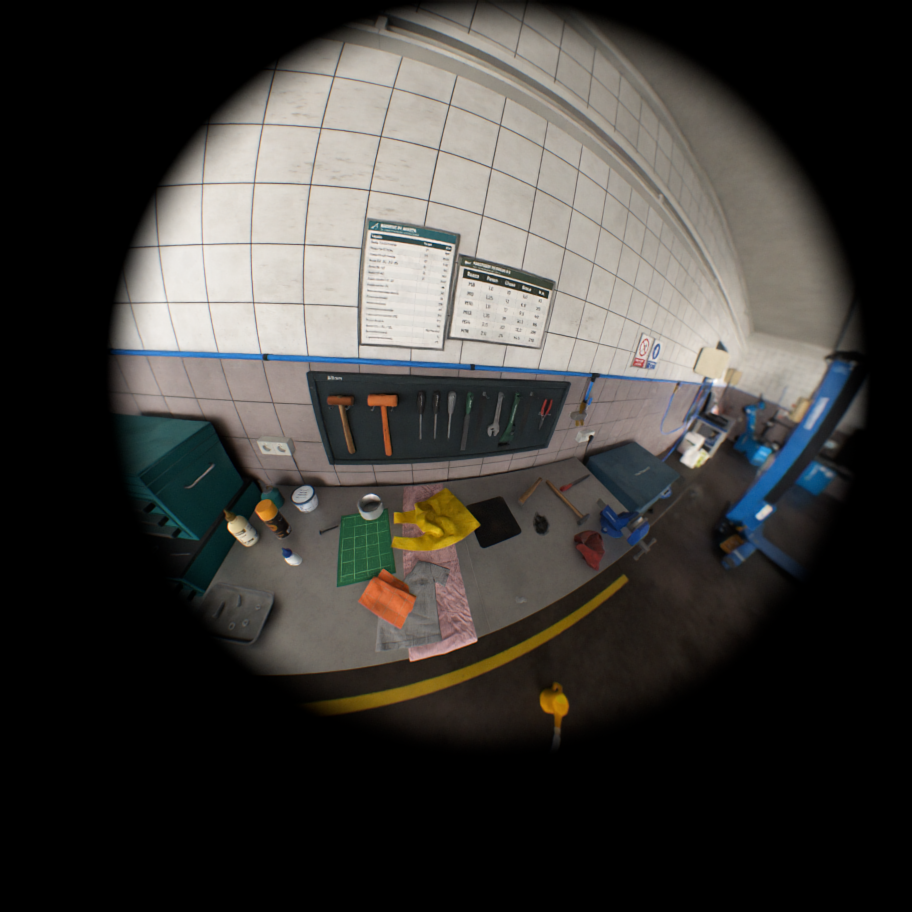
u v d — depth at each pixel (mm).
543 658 604
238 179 254
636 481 1091
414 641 321
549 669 549
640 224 784
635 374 1262
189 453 311
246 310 409
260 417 538
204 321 350
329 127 294
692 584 885
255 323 436
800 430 900
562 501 947
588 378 1069
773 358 2832
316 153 317
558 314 831
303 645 222
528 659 602
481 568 580
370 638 299
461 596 474
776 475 1037
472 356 771
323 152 323
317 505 638
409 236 520
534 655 621
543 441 1122
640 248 845
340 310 539
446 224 548
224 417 472
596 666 536
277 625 234
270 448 574
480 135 440
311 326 519
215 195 240
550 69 355
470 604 453
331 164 349
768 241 909
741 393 3600
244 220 311
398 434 773
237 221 302
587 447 1394
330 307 523
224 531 360
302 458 665
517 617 425
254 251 359
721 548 1119
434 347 695
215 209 256
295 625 255
